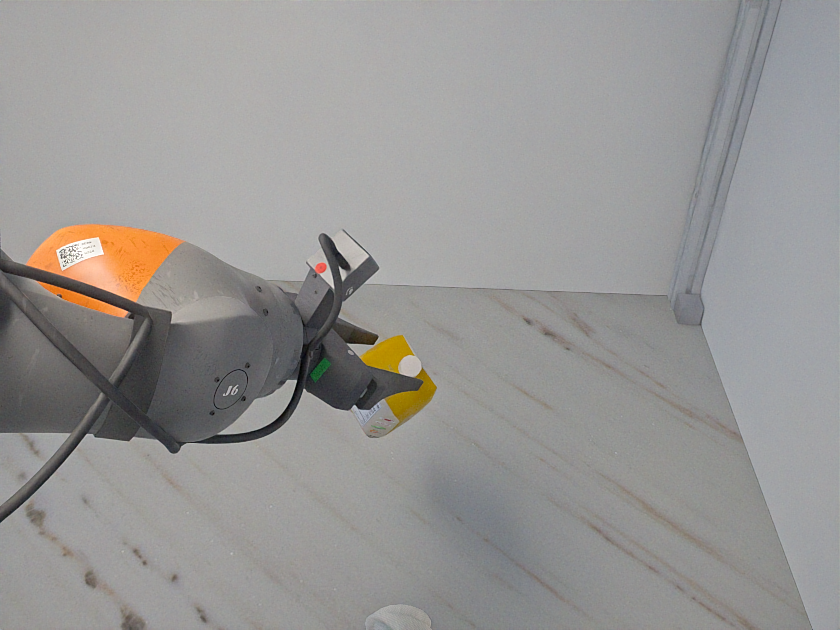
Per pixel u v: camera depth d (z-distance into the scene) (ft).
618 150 4.701
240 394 2.059
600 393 4.582
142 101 4.575
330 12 4.292
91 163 4.788
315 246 5.079
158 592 3.591
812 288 3.678
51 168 4.809
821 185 3.634
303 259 5.133
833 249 3.510
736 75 4.313
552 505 4.006
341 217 4.964
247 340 2.023
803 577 3.664
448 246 5.067
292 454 4.184
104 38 4.384
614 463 4.215
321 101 4.561
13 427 1.784
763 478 4.100
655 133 4.641
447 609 3.578
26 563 3.675
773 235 4.090
